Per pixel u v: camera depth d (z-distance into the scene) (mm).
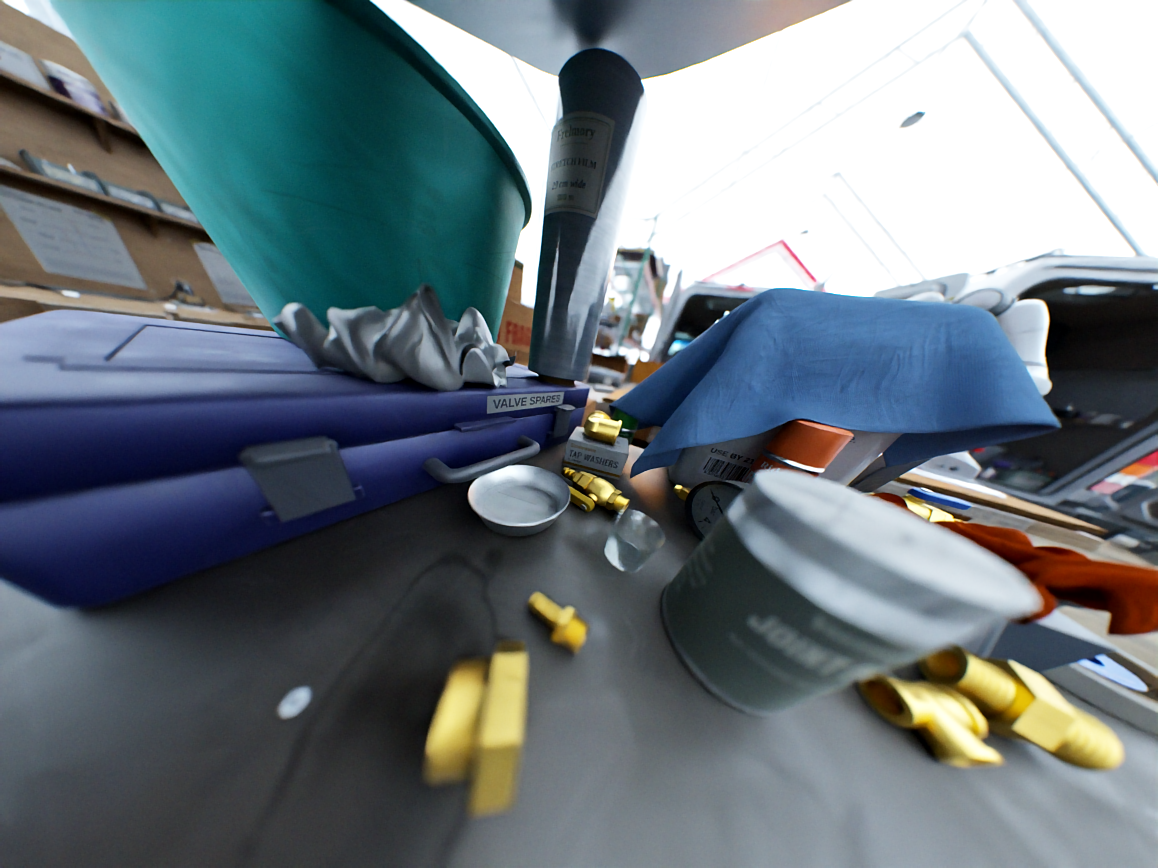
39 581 94
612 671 124
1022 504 695
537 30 170
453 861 73
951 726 115
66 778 73
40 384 89
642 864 78
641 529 235
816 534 81
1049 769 122
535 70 2536
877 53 3682
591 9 158
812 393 229
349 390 148
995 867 91
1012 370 167
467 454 243
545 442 356
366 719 95
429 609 135
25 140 837
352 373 172
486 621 135
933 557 73
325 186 169
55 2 132
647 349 9908
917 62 3625
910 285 2377
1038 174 4001
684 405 250
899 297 2395
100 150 937
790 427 215
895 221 6095
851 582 75
